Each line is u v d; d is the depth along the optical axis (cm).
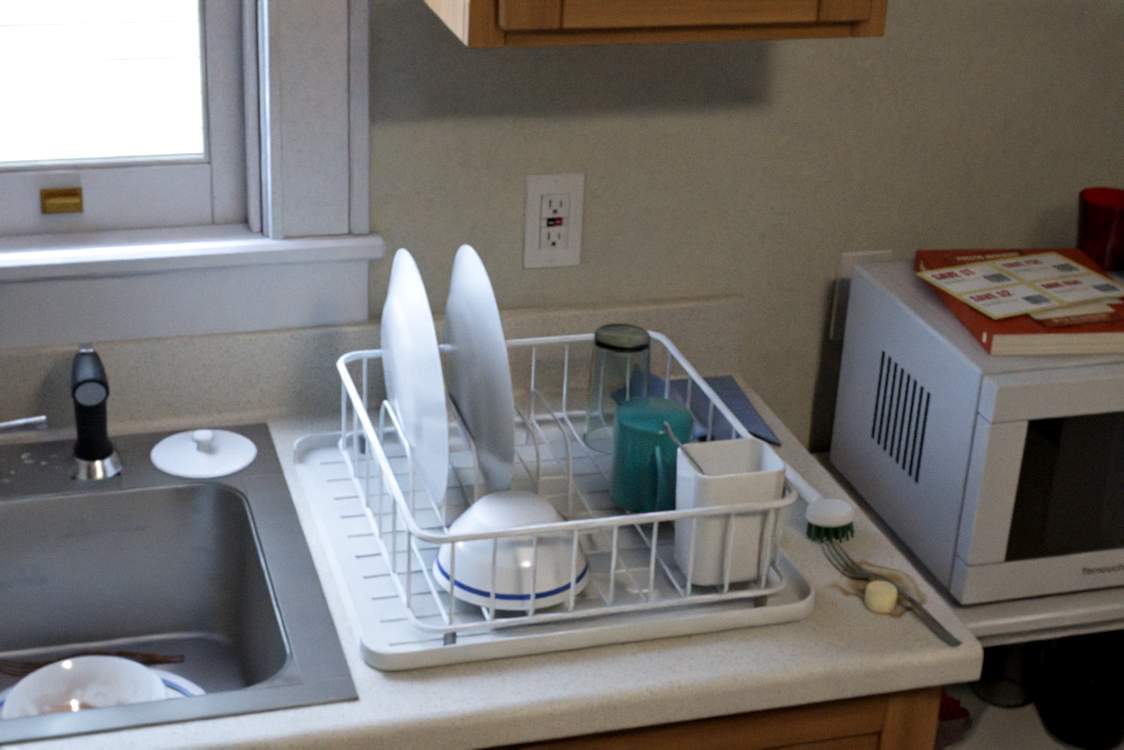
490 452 177.6
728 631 169.8
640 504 183.2
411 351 172.7
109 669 177.6
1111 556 198.3
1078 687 221.3
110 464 191.3
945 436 195.4
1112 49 221.1
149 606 193.8
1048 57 219.0
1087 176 227.7
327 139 196.6
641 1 168.1
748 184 214.5
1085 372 188.5
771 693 164.2
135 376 200.3
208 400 204.0
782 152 214.1
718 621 168.7
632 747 166.9
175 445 197.0
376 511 186.4
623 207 211.1
